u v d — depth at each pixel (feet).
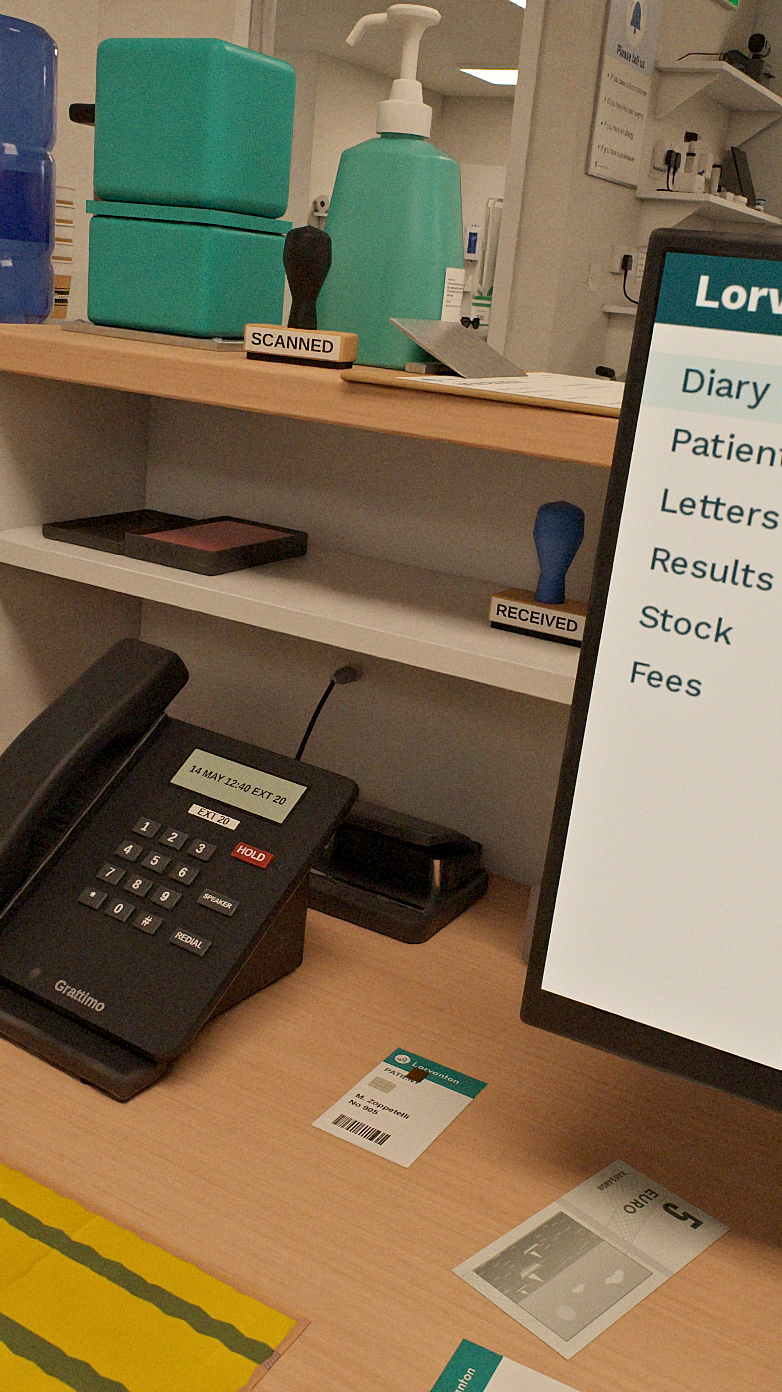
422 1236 1.883
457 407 2.219
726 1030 1.705
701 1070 1.733
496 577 2.908
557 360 13.918
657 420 1.624
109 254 2.799
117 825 2.464
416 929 2.695
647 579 1.661
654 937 1.731
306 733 3.031
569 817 1.761
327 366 2.527
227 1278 1.765
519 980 2.609
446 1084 2.242
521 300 13.715
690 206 14.684
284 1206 1.915
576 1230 1.923
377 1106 2.164
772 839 1.639
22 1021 2.214
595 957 1.775
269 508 3.171
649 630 1.670
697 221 16.693
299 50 29.236
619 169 14.065
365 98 31.076
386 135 2.626
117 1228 1.835
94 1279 1.741
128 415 3.225
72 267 7.634
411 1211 1.931
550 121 13.162
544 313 13.621
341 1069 2.259
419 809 3.141
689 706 1.661
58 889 2.397
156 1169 1.966
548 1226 1.926
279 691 3.274
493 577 2.911
